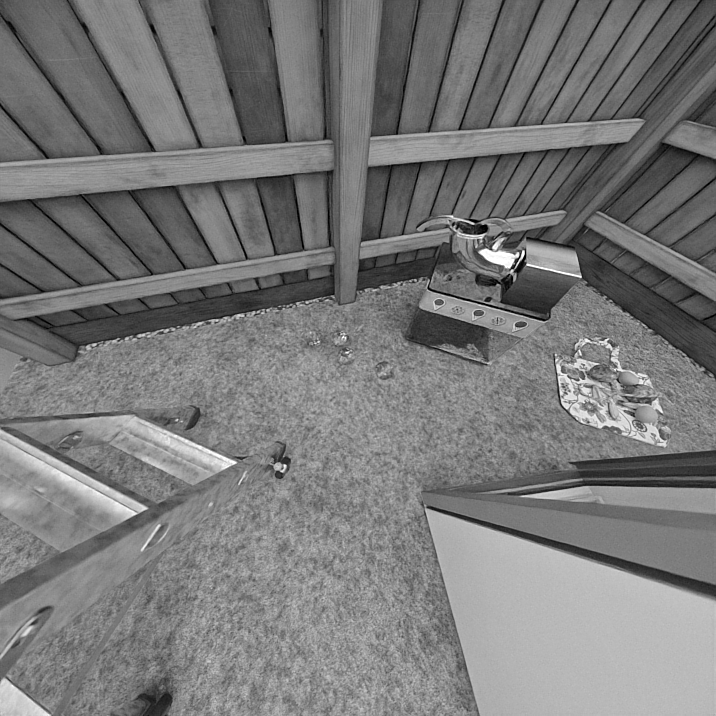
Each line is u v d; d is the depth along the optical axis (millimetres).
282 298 1282
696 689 191
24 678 585
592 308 1376
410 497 822
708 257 1065
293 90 642
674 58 865
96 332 1103
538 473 875
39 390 1009
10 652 216
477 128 863
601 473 719
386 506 805
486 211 1207
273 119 678
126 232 804
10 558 708
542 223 1352
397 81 690
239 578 696
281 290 1231
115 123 597
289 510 792
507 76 759
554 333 1261
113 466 853
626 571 233
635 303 1325
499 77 755
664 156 1102
